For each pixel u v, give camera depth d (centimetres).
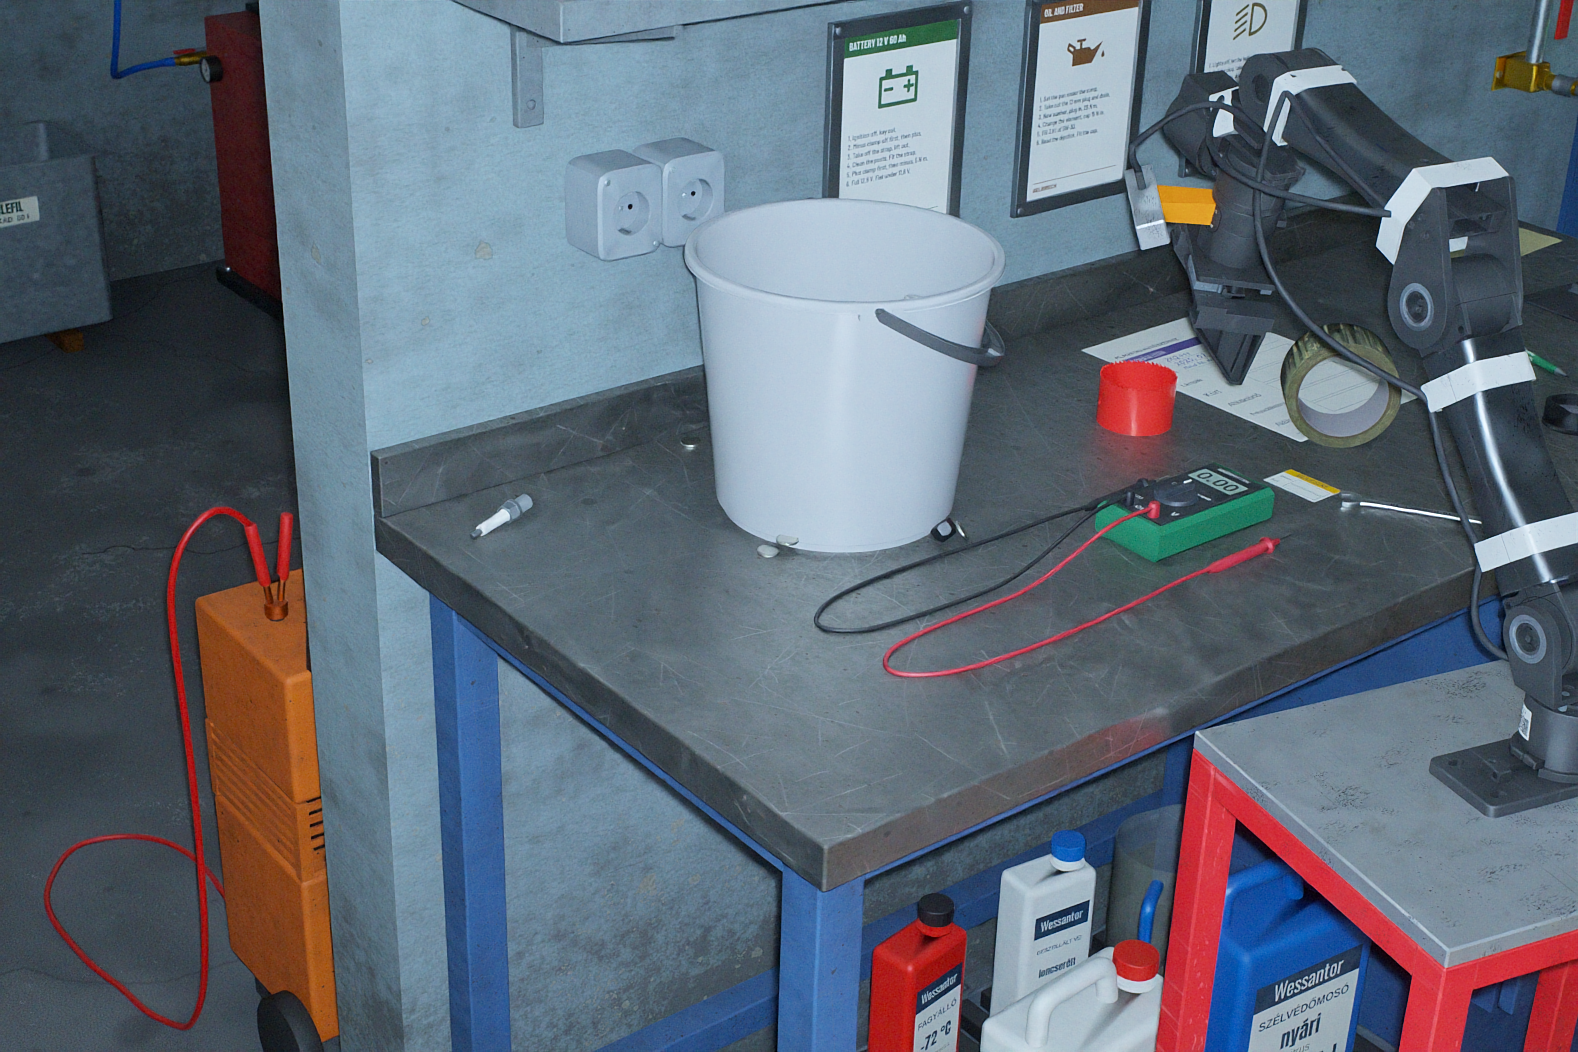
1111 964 219.9
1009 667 177.5
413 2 183.7
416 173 189.9
